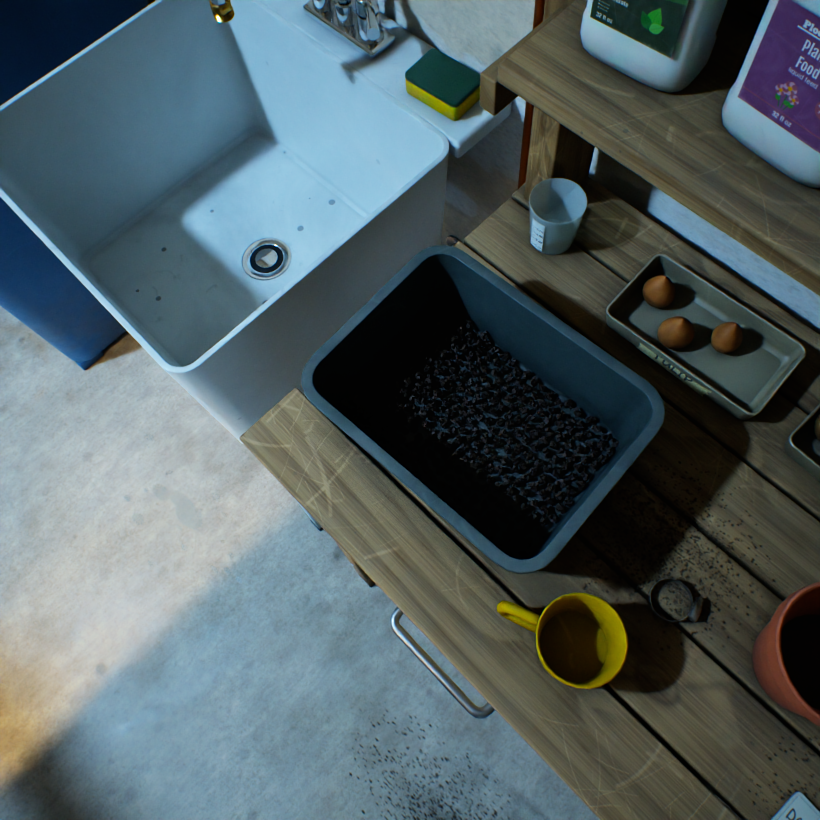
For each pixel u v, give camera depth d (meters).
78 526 1.720
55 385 1.879
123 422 1.822
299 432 0.839
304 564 1.644
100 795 1.484
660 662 0.712
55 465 1.788
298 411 0.850
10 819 1.479
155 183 1.360
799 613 0.671
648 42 0.565
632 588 0.742
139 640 1.604
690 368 0.830
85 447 1.802
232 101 1.370
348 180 1.303
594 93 0.604
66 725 1.544
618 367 0.727
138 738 1.523
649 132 0.583
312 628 1.586
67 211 1.266
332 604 1.604
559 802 1.418
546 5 0.694
